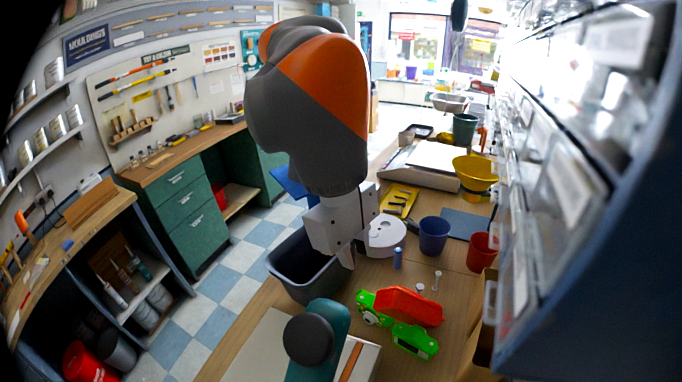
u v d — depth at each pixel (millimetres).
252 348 389
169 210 1199
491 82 1452
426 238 665
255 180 2105
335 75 231
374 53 5635
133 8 636
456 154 1046
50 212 558
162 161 1141
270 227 2080
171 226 1235
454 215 855
